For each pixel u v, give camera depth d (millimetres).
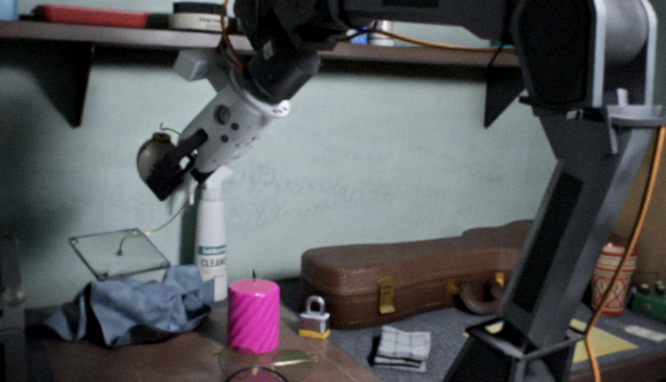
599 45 422
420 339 976
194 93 1187
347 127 1340
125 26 971
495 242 1242
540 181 1608
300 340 1011
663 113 1779
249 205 1267
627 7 448
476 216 1531
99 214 1141
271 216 1292
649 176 476
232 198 1249
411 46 1298
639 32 457
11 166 1067
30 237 1096
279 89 699
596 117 425
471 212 1522
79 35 923
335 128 1328
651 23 465
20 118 1063
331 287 1049
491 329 1087
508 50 535
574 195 455
